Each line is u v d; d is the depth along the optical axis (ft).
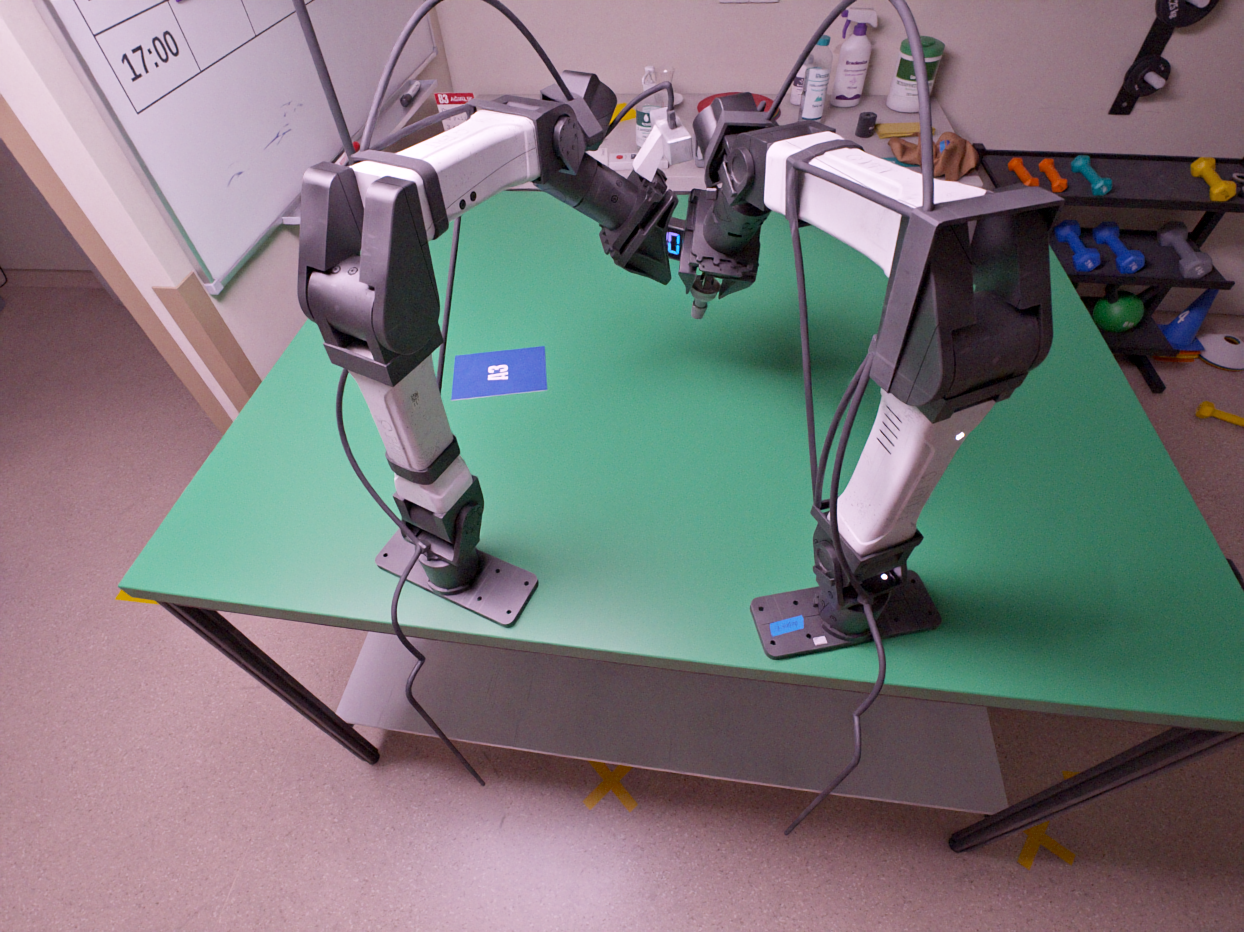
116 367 8.015
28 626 5.598
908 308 1.269
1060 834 4.145
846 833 4.236
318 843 4.360
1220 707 1.984
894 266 1.293
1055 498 2.556
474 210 4.384
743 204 1.985
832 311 3.434
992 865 4.058
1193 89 5.524
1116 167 5.756
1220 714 1.970
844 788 3.765
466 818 4.424
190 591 2.485
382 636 4.580
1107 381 2.979
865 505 1.785
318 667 5.220
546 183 2.142
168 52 2.979
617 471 2.776
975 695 2.079
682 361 3.229
